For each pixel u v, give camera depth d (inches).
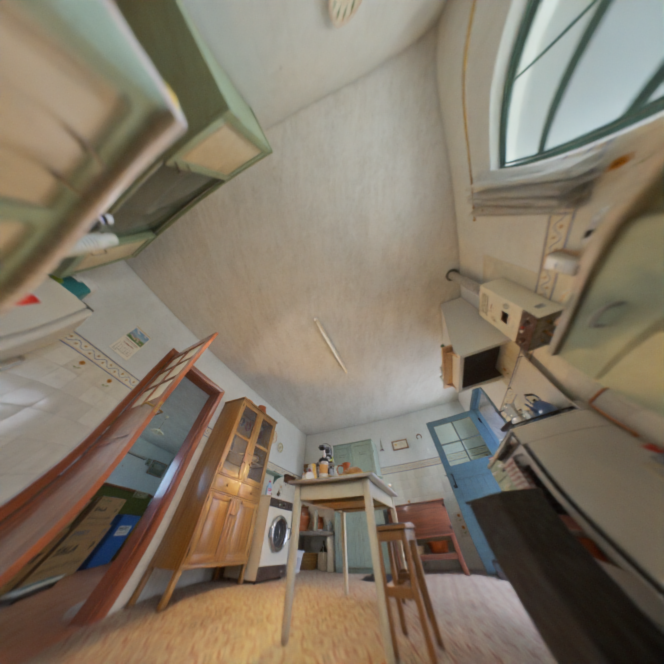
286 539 80.68
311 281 87.14
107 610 44.15
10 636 48.98
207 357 110.07
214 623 36.17
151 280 85.08
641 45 23.68
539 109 30.92
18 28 7.26
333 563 89.16
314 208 69.02
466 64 36.86
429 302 93.56
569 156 27.71
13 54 7.51
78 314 43.51
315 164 60.25
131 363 69.77
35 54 7.57
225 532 62.96
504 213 42.72
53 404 45.59
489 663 29.07
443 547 78.15
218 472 72.41
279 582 64.13
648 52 23.43
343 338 107.75
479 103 37.60
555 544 26.04
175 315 97.93
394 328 103.52
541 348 49.68
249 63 28.89
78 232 15.60
